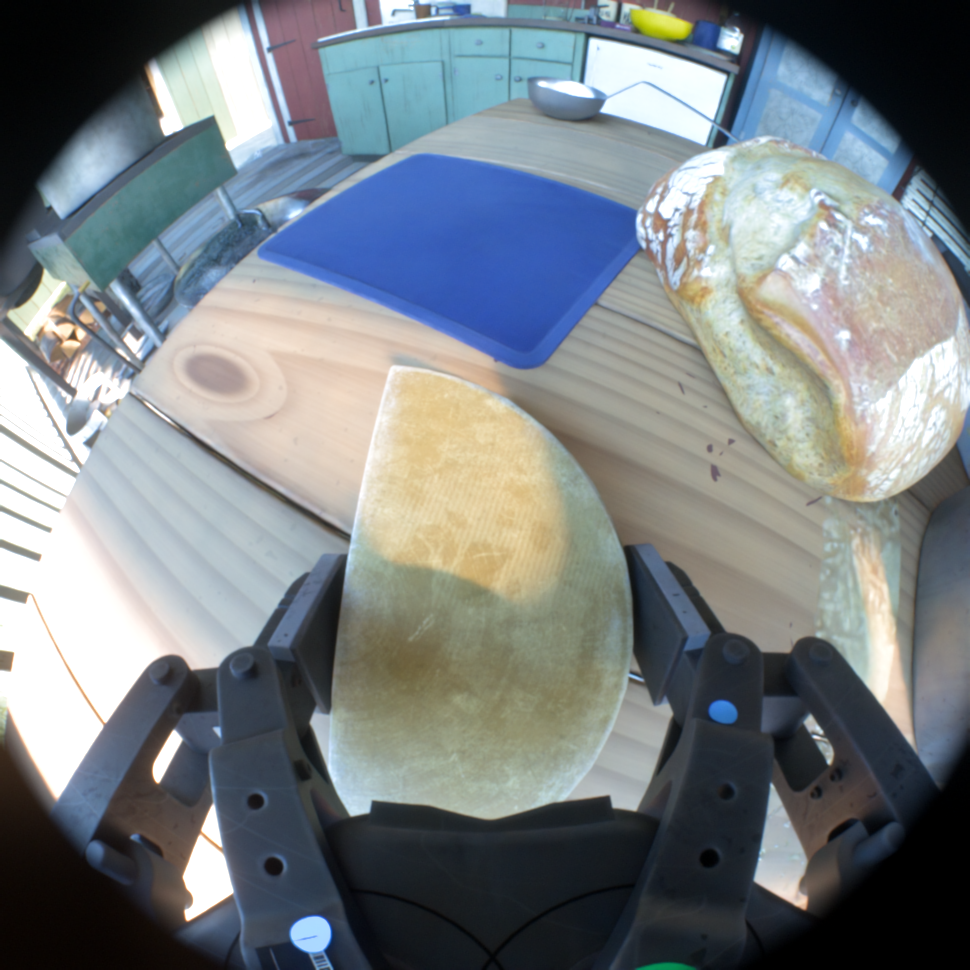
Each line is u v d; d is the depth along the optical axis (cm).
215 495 12.3
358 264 16.4
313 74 144.9
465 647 7.9
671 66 69.3
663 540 11.6
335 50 93.6
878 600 10.2
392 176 20.5
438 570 8.4
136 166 33.3
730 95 91.1
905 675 8.8
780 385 10.4
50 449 69.3
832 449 9.2
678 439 12.9
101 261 39.1
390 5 89.1
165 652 10.1
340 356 14.4
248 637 10.5
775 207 8.0
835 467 9.6
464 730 7.3
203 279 42.7
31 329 154.3
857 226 6.0
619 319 15.1
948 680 6.3
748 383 11.6
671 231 12.4
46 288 160.6
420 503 9.0
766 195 8.2
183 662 5.3
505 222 17.5
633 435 13.0
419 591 8.3
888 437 7.3
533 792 6.8
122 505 12.2
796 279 7.7
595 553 8.7
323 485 12.4
